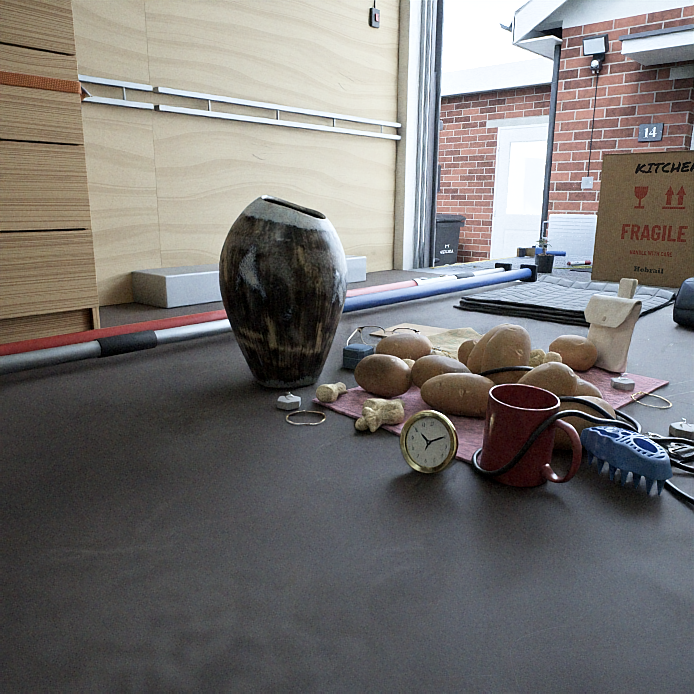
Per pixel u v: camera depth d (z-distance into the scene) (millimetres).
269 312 1001
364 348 1197
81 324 1428
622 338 1142
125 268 1922
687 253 2310
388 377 975
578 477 738
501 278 2310
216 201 2131
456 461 781
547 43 4709
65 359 1147
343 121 2524
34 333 1353
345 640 463
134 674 428
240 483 716
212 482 718
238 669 433
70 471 745
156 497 681
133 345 1240
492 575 544
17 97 1222
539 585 530
